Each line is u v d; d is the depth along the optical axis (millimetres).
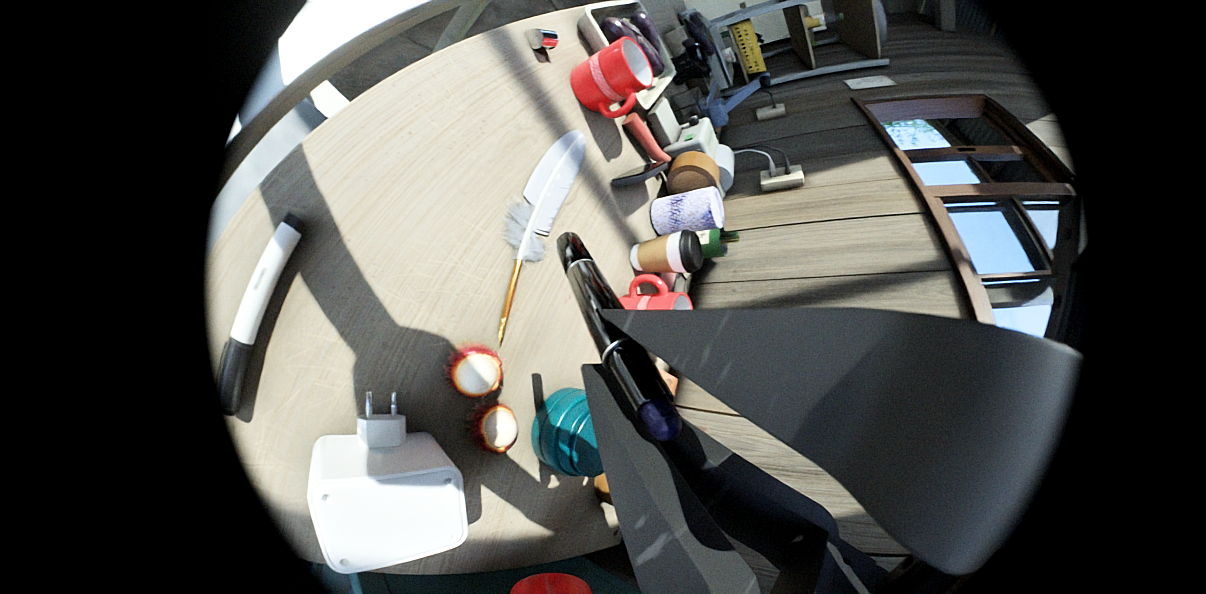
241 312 54
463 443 189
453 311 198
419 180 171
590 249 351
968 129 1087
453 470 128
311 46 65
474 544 169
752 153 853
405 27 141
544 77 278
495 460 212
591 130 356
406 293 164
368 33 102
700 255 407
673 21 702
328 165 107
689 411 465
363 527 70
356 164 125
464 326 206
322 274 110
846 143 661
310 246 102
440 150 184
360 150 126
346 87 439
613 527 344
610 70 286
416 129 162
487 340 224
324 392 103
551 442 232
